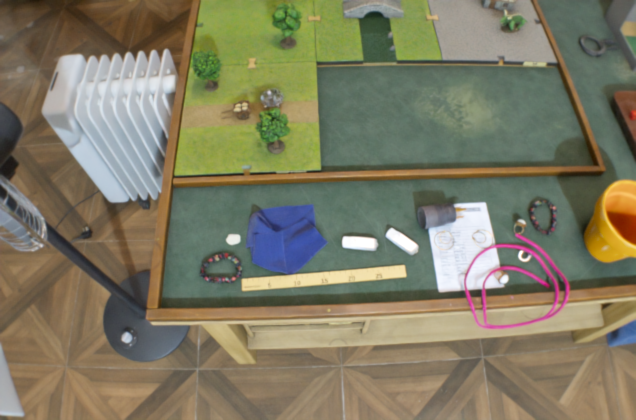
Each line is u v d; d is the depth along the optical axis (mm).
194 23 1150
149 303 825
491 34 1129
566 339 1549
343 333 1359
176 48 2188
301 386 1499
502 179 960
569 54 1131
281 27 1033
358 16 1150
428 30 1133
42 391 1478
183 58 1093
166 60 1346
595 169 948
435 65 1105
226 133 993
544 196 942
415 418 1447
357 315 823
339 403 1473
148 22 2282
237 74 1068
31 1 2419
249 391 1492
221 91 1046
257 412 1461
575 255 881
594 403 1445
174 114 1016
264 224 881
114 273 1676
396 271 868
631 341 1521
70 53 2200
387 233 895
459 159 983
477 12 1167
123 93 1312
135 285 1631
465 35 1126
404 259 883
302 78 1060
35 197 1825
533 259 879
